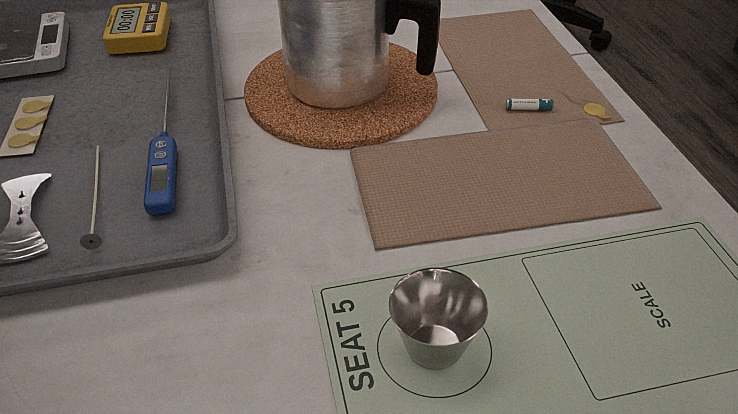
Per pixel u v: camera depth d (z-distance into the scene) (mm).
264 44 713
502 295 451
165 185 517
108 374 410
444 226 500
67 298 455
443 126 599
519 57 684
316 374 408
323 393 398
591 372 406
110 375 409
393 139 585
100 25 745
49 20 712
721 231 496
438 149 569
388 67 624
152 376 408
